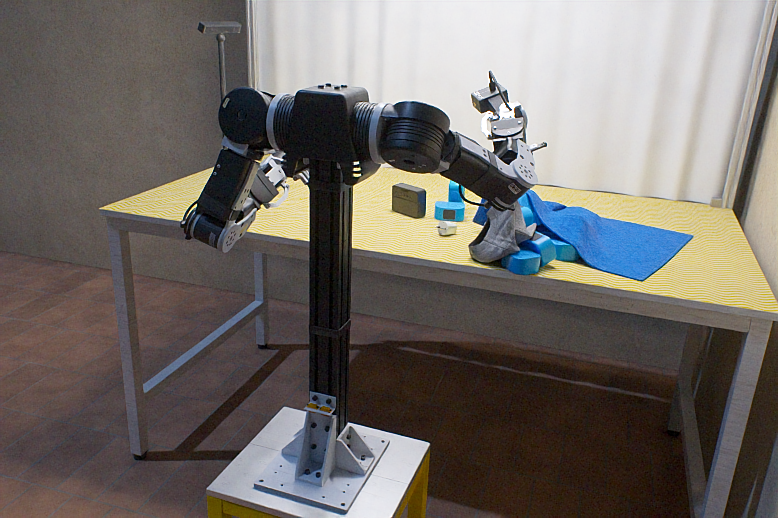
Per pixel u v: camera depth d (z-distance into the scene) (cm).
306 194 210.6
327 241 124.8
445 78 233.8
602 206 211.2
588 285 151.1
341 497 132.9
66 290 336.1
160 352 281.9
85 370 266.6
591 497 209.1
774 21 194.6
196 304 326.7
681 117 214.1
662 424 247.7
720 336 226.9
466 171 118.4
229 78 306.5
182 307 323.0
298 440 142.3
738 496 176.8
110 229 190.7
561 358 290.8
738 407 150.2
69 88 334.6
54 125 344.5
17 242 377.5
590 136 223.6
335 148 115.6
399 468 143.4
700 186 218.9
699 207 214.3
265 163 142.9
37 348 281.4
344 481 137.3
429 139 111.5
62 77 333.8
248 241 177.4
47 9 324.1
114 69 323.4
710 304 144.1
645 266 161.6
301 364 277.1
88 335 293.5
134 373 206.1
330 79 246.3
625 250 171.8
